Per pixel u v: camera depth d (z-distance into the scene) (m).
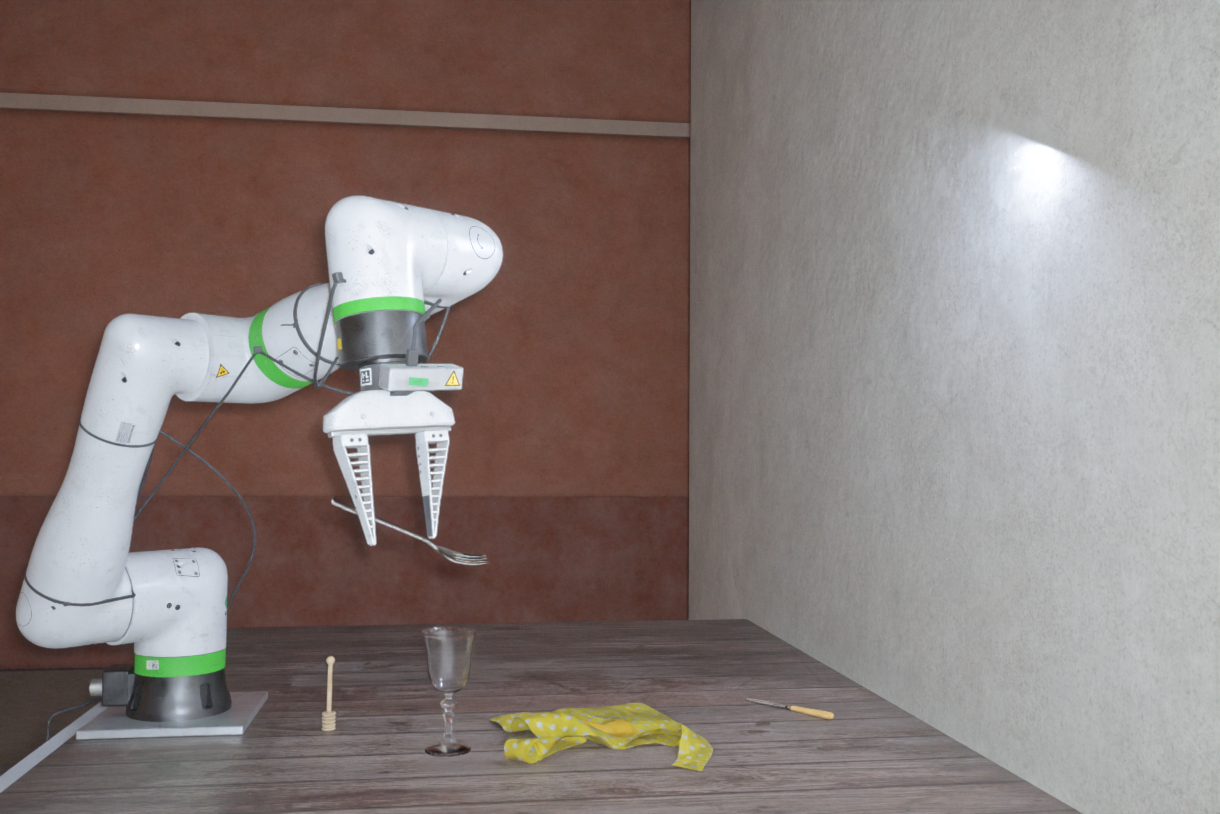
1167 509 1.245
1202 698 1.182
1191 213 1.210
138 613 1.608
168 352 1.454
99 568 1.527
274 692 1.907
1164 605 1.249
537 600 6.037
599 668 2.132
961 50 1.785
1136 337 1.307
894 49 2.070
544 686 1.970
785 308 2.765
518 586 6.027
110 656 5.745
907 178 2.000
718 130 3.543
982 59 1.711
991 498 1.665
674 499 6.155
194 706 1.667
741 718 1.748
